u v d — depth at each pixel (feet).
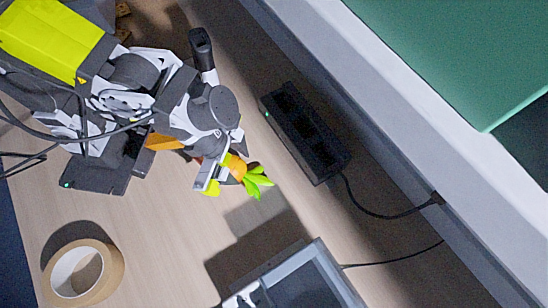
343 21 0.336
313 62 2.141
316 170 1.770
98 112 1.224
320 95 2.252
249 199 1.828
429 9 0.258
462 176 0.277
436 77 0.284
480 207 0.276
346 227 1.785
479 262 1.609
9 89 1.170
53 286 1.404
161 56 1.137
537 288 0.265
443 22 0.253
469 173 0.268
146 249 1.650
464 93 0.266
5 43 0.903
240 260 1.656
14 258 3.801
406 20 0.284
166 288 1.565
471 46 0.241
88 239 1.506
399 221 1.823
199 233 1.711
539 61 0.206
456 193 0.294
